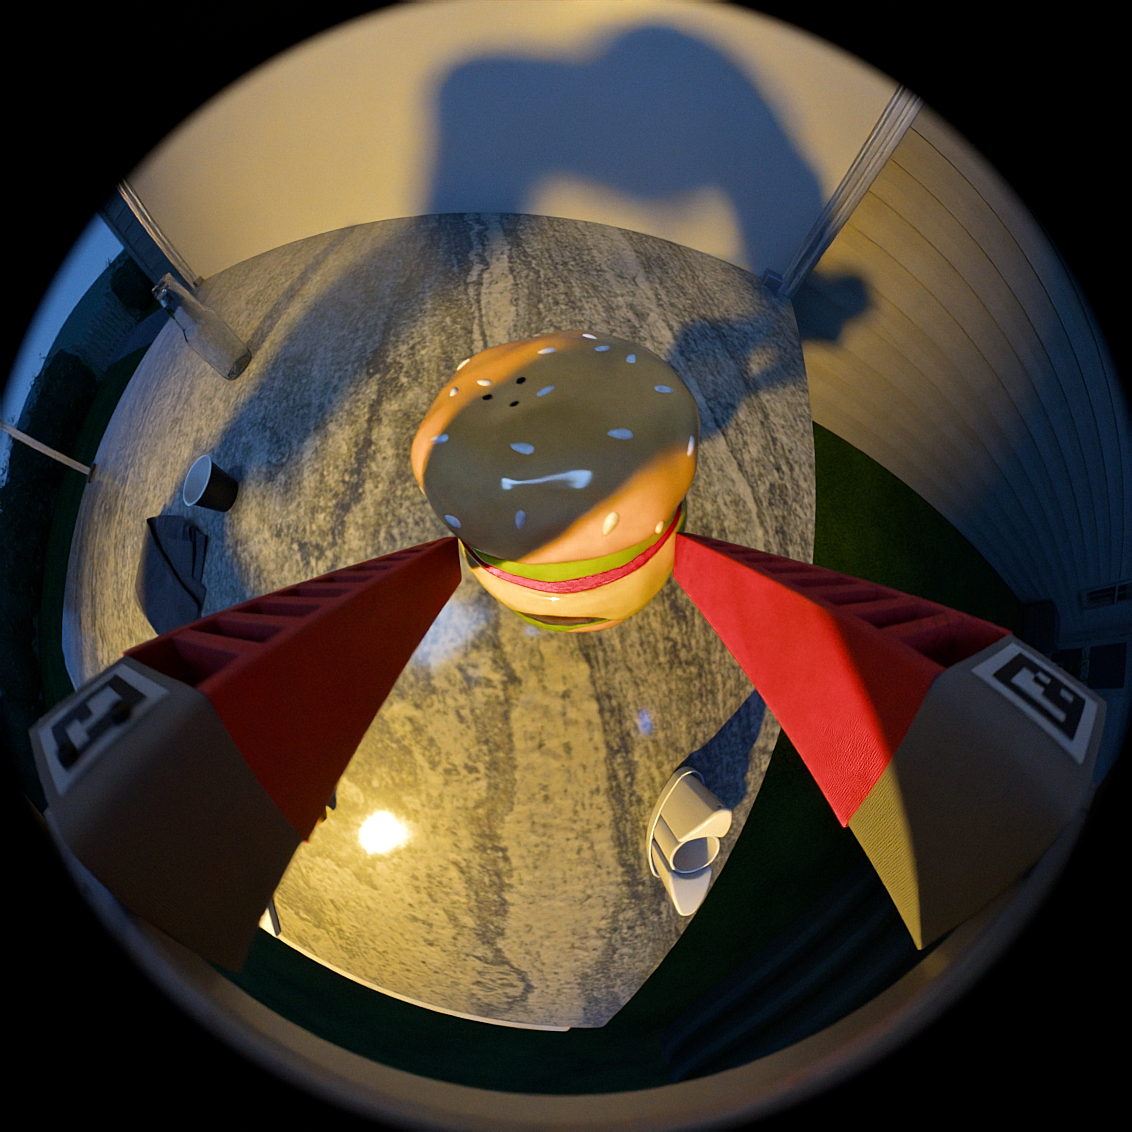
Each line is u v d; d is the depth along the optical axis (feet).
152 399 1.005
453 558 0.321
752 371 1.155
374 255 1.202
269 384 1.037
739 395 1.125
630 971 0.723
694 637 0.969
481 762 0.877
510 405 0.232
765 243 1.077
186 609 0.817
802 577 0.170
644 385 0.231
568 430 0.212
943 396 2.262
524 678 0.925
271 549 0.931
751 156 0.590
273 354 1.066
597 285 1.186
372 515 0.972
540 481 0.210
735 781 0.900
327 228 1.249
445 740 0.881
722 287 1.255
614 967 0.729
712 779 0.900
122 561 0.831
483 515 0.223
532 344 0.257
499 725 0.899
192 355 1.069
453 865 0.804
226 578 0.898
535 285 1.168
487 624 0.943
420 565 0.241
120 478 0.899
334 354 1.069
